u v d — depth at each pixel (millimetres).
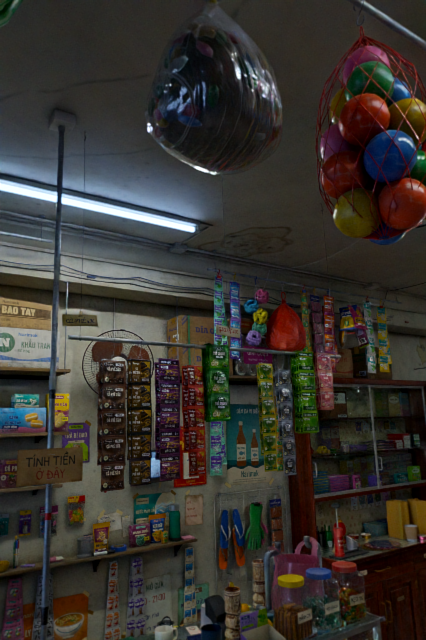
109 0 1377
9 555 2737
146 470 1842
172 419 1935
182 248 3215
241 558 3480
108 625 2942
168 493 3328
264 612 2089
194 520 3395
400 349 5031
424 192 883
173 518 3222
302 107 1870
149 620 3093
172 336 3453
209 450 3569
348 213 918
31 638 2717
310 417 2324
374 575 3549
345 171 928
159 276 3319
